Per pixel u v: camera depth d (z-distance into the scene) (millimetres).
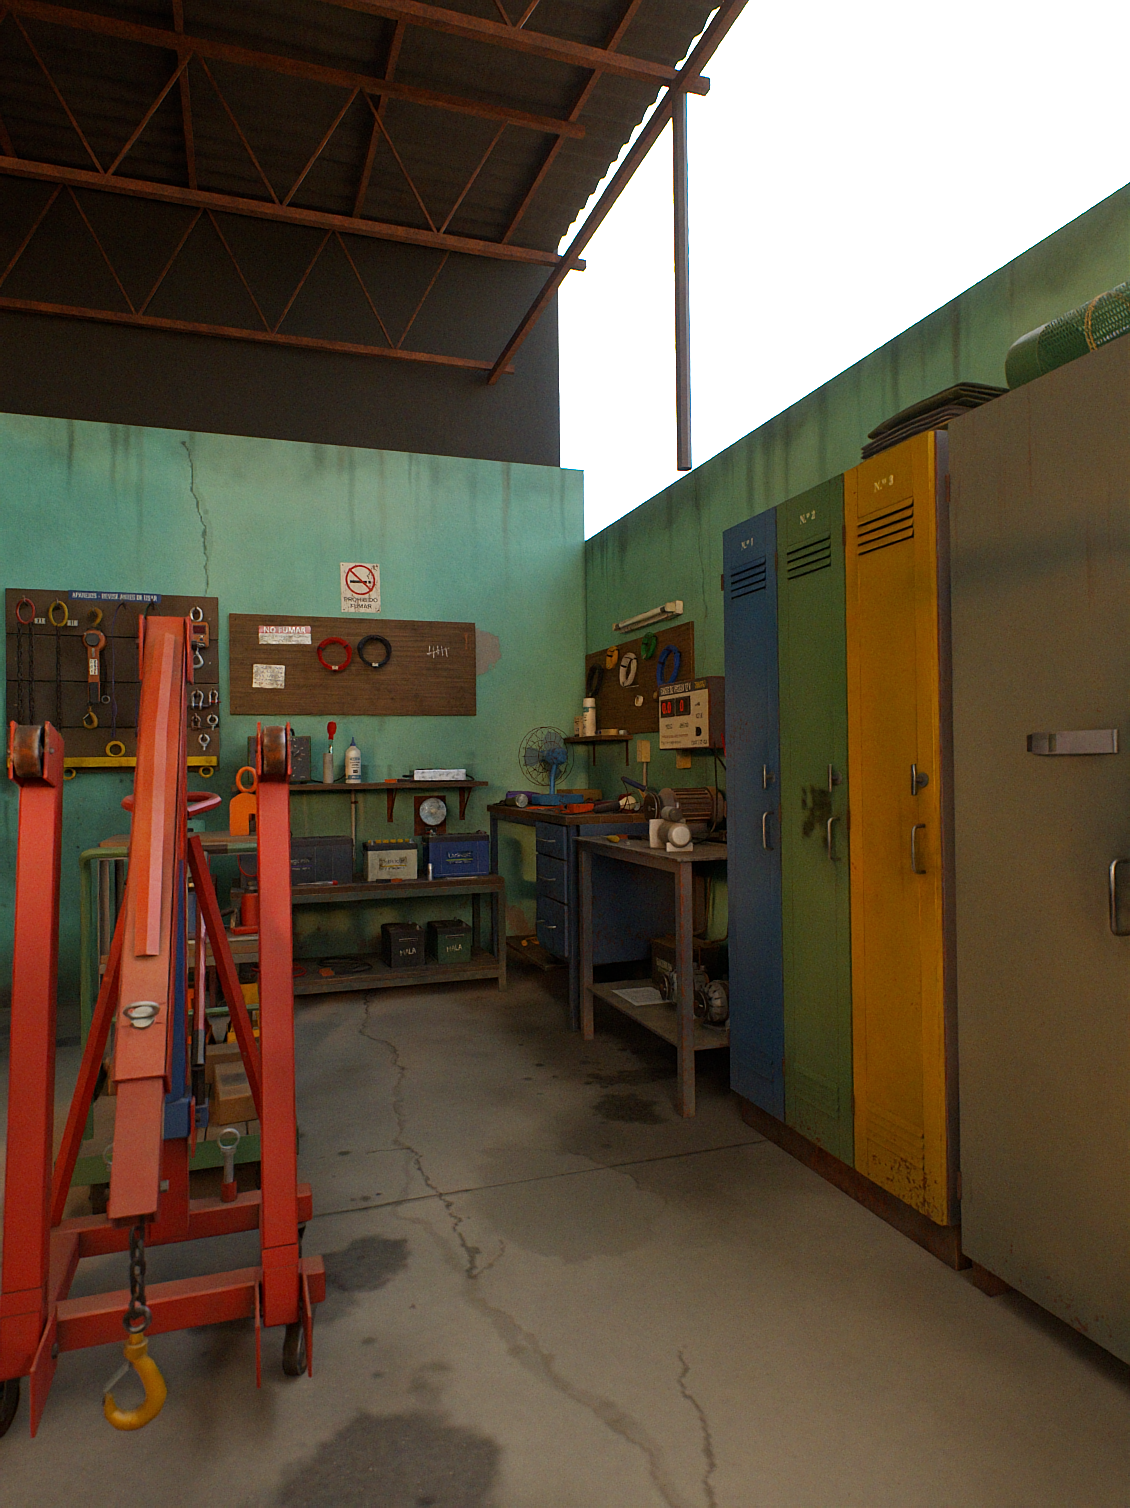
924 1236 2050
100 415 6025
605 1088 3094
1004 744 1781
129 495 4425
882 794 2116
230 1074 2557
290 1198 1629
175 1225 1799
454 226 6639
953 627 1906
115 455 4407
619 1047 3539
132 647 4397
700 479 3882
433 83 5187
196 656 4488
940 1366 1656
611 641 4824
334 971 4252
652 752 4356
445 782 4635
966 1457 1439
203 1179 2445
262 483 4623
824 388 3058
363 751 4766
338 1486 1397
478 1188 2374
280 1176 1631
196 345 6221
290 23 4750
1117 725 1552
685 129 3902
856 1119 2216
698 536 3903
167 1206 1797
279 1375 1653
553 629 5110
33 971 1576
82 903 2148
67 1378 1652
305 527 4687
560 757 4694
